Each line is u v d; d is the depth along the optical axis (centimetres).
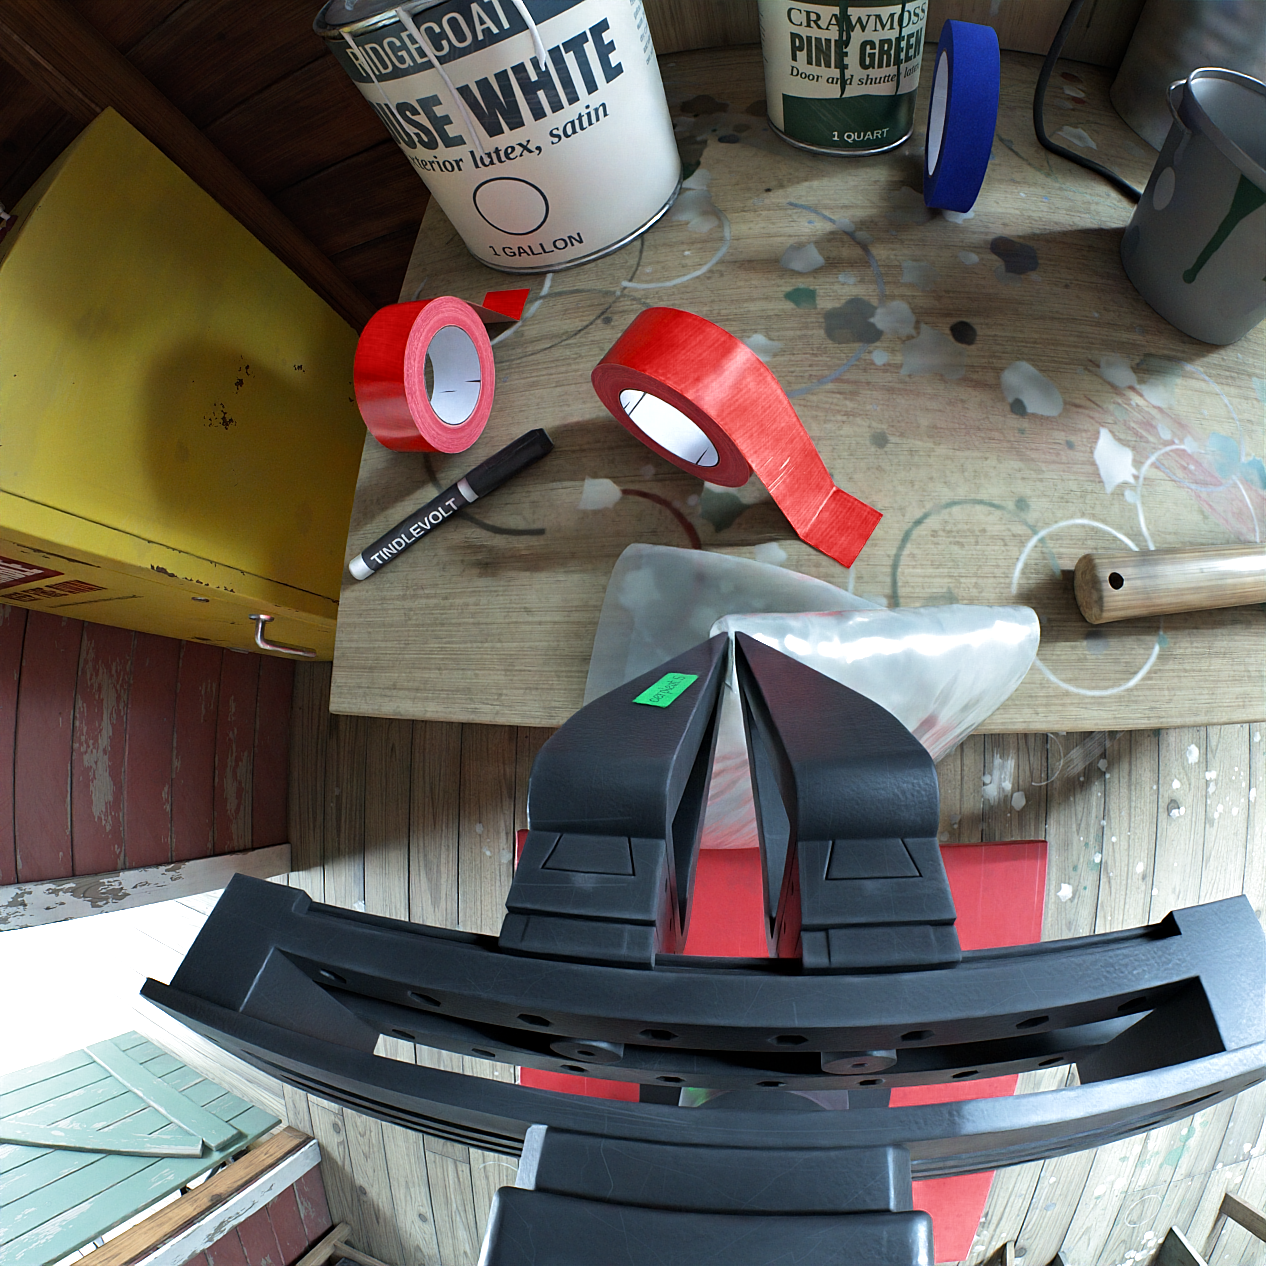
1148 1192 70.9
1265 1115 65.4
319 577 71.0
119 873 84.0
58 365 32.3
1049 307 24.8
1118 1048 5.4
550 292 32.0
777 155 30.1
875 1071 6.4
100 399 37.5
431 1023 7.5
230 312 51.0
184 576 49.8
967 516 24.6
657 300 30.1
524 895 6.7
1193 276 18.8
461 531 30.6
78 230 30.0
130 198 34.1
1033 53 26.9
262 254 53.6
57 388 32.8
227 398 53.1
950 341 25.9
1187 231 17.3
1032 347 24.8
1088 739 96.6
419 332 23.8
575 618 28.3
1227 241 15.5
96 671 84.4
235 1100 125.0
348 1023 7.5
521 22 15.9
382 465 32.7
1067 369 24.2
